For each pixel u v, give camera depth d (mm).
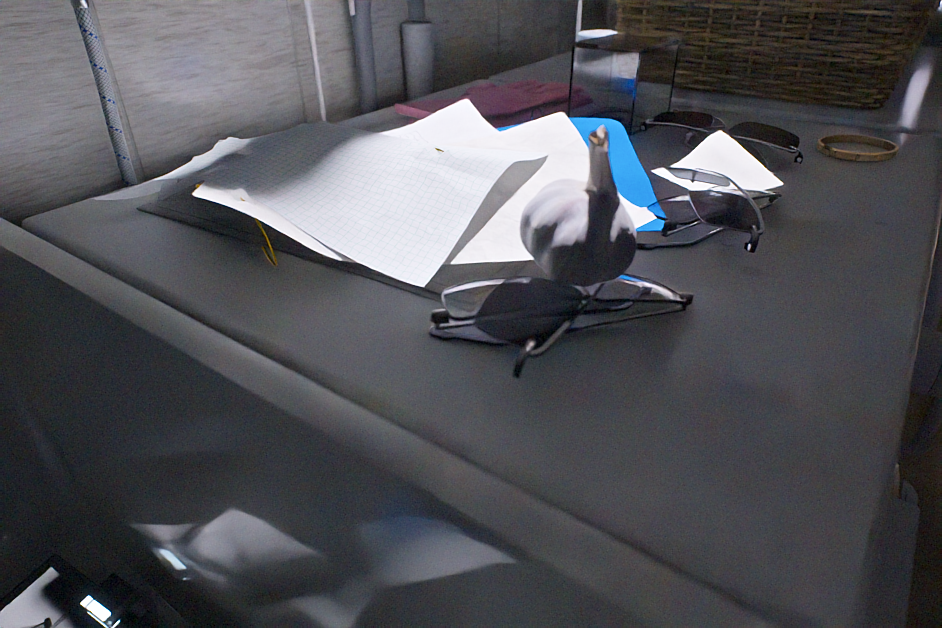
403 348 299
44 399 445
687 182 486
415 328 314
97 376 335
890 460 231
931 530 1208
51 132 498
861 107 670
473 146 524
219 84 603
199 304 340
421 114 641
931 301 777
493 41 942
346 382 278
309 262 381
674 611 149
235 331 318
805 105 692
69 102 502
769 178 481
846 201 448
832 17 639
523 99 683
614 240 271
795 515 209
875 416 251
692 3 715
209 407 254
